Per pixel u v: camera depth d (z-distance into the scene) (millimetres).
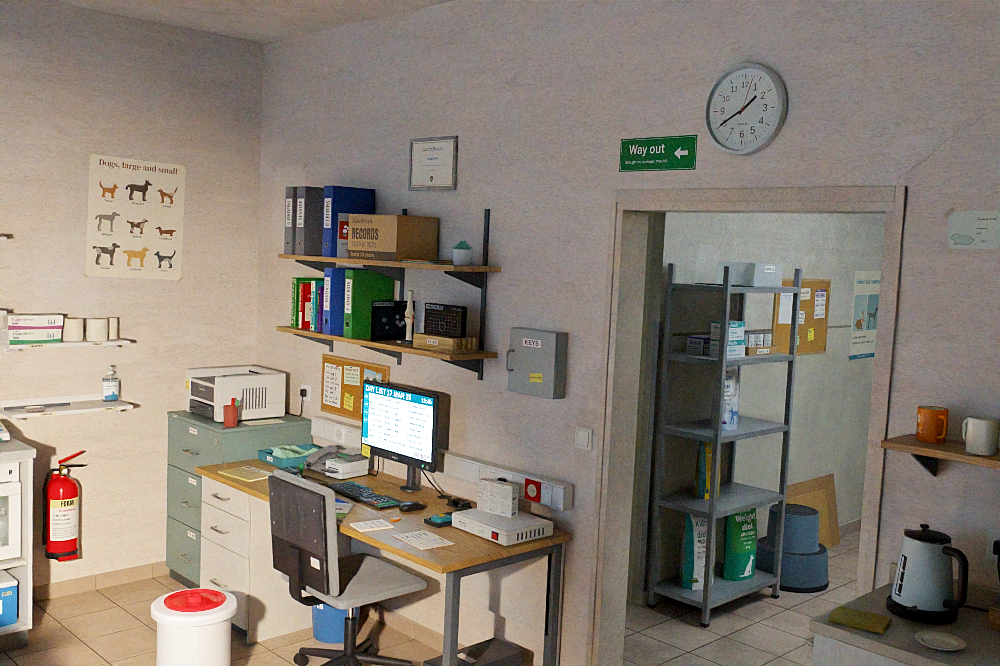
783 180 3172
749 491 5353
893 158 2911
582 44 3764
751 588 5177
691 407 5295
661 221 4995
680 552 5354
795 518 5525
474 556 3511
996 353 2720
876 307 6712
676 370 5167
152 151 5045
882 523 2969
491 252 4161
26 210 4649
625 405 3765
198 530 4988
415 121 4496
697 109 3399
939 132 2813
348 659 4084
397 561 4544
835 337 6347
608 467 3730
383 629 4700
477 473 4174
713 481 4841
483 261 4181
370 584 3977
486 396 4210
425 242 4333
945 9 2791
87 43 4770
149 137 5027
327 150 5007
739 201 3277
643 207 3574
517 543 3671
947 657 2389
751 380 5690
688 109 3426
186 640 3731
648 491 5104
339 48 4905
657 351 5035
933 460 2817
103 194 4891
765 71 3164
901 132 2892
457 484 4362
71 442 4899
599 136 3717
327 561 3780
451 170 4313
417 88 4479
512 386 3989
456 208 4312
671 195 3474
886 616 2603
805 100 3108
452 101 4310
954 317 2799
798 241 5910
